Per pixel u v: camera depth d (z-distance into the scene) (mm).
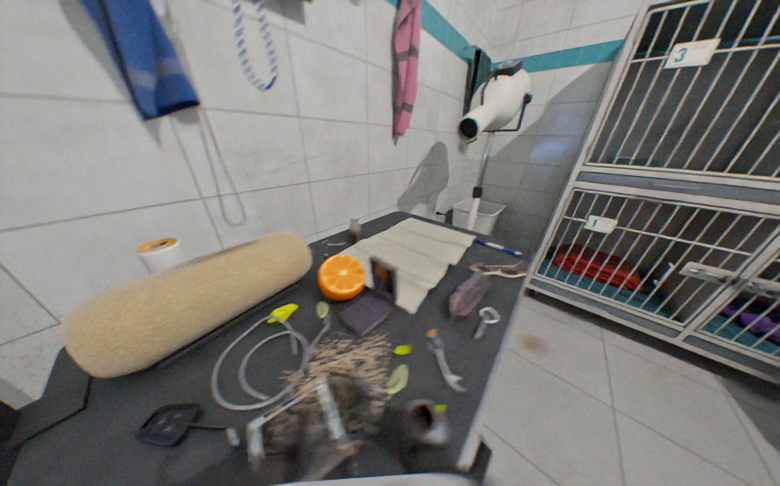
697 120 959
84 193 353
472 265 518
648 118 1061
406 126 875
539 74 1311
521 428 695
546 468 604
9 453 208
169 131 409
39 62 284
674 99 985
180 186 449
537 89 1343
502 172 1655
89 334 221
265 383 274
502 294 444
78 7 292
